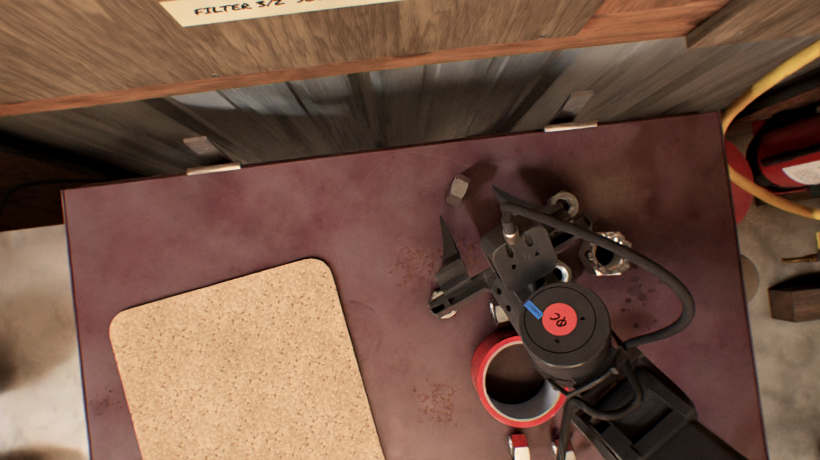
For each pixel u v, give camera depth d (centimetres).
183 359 52.8
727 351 54.0
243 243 53.6
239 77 56.7
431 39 49.6
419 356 53.5
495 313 50.7
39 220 78.4
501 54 59.7
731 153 109.7
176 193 53.6
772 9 51.3
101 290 53.2
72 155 98.6
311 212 53.8
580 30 55.2
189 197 53.6
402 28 46.4
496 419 53.4
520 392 53.5
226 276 53.4
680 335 53.9
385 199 53.9
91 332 53.1
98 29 39.5
